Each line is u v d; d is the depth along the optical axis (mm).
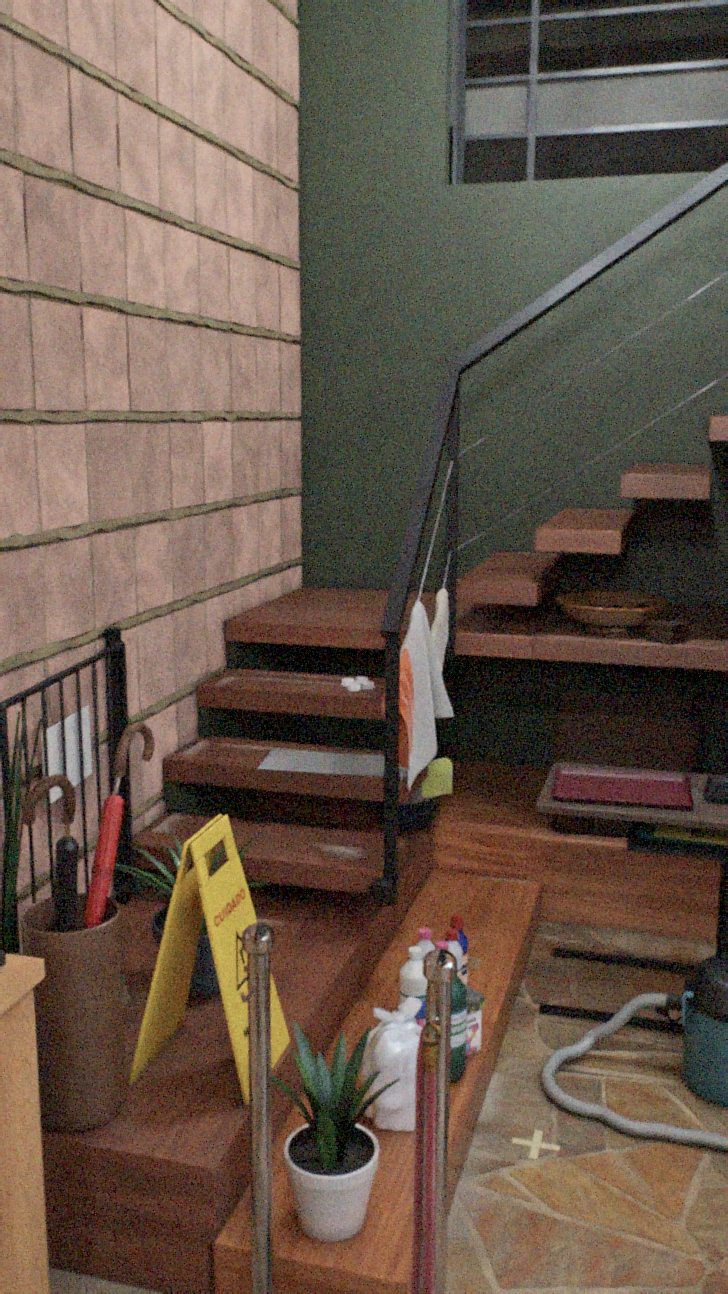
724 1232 2655
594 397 4725
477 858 4298
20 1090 1992
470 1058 3086
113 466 3472
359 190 4826
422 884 4186
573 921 4242
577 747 4174
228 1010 2566
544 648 4041
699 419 4631
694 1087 3189
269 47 4475
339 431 5042
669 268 4557
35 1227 2068
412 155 4742
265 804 4565
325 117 4809
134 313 3536
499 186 4673
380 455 5012
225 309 4210
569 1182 2823
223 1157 2415
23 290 2967
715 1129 3035
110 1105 2509
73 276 3189
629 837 3524
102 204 3321
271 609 4597
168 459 3826
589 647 3997
